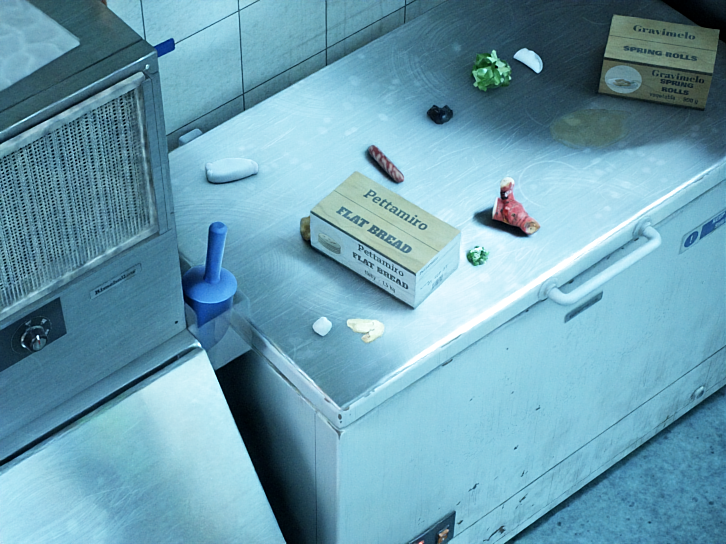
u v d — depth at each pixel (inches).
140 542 100.23
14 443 96.34
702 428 142.82
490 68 120.63
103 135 85.23
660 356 130.29
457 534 127.24
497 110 119.44
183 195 115.11
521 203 111.62
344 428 105.42
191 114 122.63
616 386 128.50
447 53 123.42
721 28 124.77
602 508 138.05
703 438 142.16
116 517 99.07
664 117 118.44
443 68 122.41
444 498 121.36
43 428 96.96
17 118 81.51
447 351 106.76
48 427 96.99
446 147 117.23
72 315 93.47
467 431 116.72
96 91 83.44
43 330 92.04
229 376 115.74
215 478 102.05
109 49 84.50
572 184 114.55
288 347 106.31
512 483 127.50
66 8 86.65
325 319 106.35
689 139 116.96
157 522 100.56
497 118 118.92
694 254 122.27
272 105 120.52
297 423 109.83
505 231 112.00
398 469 113.56
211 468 101.77
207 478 101.76
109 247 91.33
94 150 87.65
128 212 90.36
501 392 116.22
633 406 133.22
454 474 119.84
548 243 111.19
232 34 119.98
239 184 115.61
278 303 108.67
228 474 102.47
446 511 123.05
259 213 113.80
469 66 122.45
